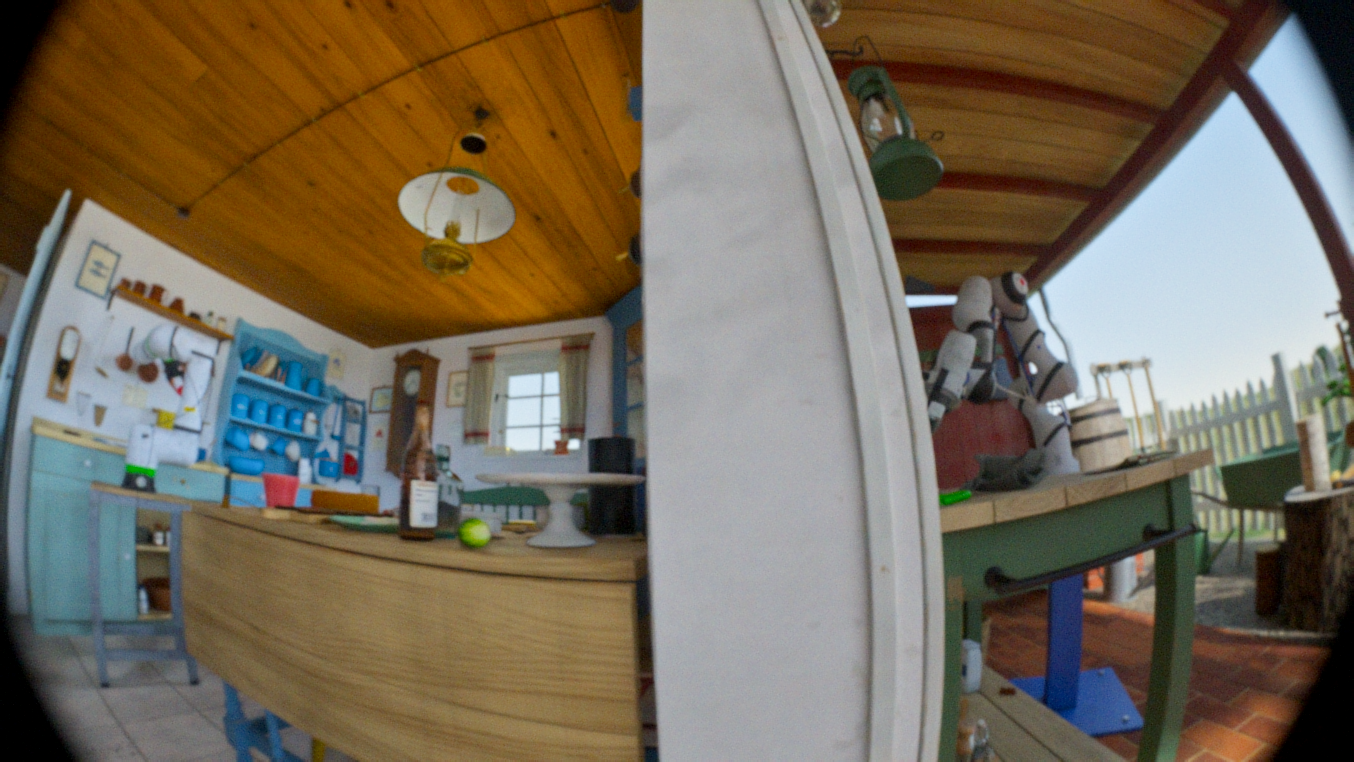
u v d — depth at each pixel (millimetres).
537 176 1584
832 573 403
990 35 1019
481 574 511
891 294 471
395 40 917
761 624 401
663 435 475
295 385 2276
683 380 488
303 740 785
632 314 2520
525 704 443
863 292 478
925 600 379
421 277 2231
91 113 605
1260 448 1219
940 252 2253
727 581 420
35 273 613
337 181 1415
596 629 459
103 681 475
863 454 421
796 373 467
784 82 589
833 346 468
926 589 380
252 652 523
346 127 1175
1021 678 1104
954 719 405
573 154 1488
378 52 938
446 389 2977
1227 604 813
